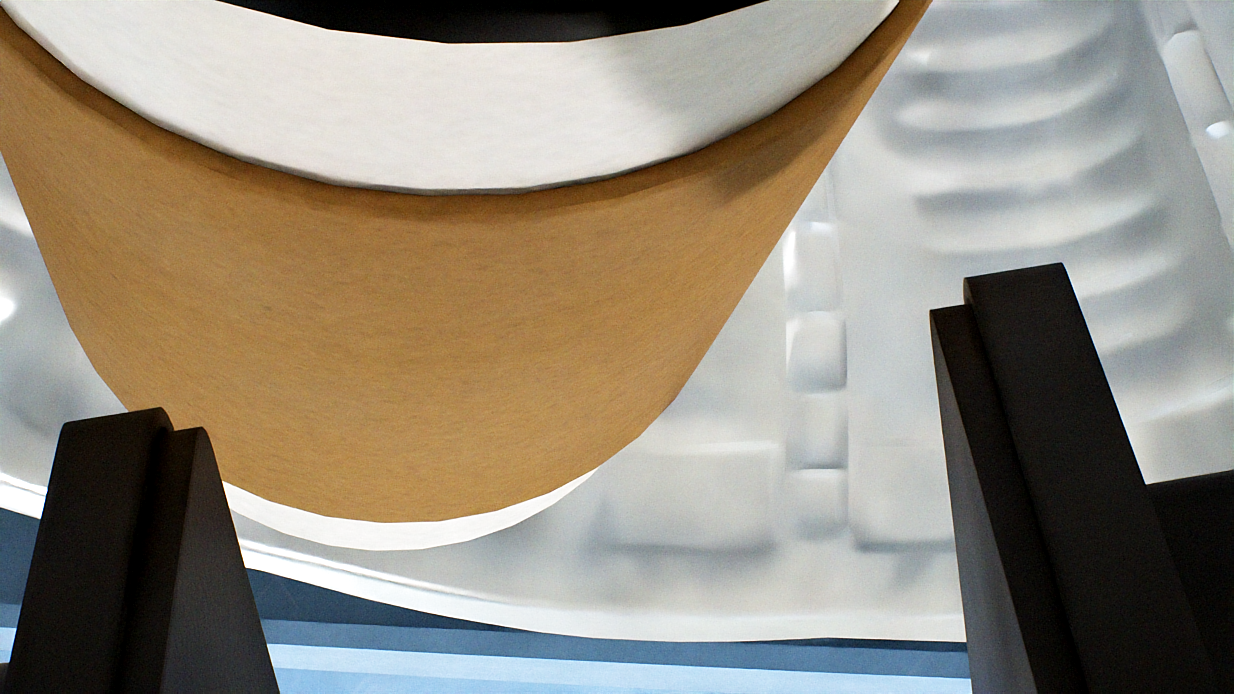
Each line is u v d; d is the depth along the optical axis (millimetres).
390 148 141
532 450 188
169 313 170
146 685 130
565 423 185
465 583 383
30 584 136
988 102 371
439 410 175
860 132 372
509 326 162
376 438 181
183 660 136
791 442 376
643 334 173
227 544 152
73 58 145
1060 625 123
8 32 147
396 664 448
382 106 136
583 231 150
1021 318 143
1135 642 119
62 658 131
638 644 432
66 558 138
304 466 188
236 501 208
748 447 379
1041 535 129
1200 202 343
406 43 129
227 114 141
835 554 372
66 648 131
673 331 177
